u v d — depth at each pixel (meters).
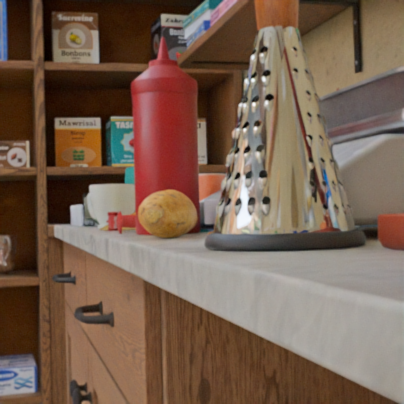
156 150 0.842
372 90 0.697
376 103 0.698
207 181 1.515
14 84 2.196
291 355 0.763
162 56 0.875
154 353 0.739
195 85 0.869
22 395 1.965
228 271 0.363
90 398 1.283
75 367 1.728
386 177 0.576
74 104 2.295
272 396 0.756
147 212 0.705
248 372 0.750
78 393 1.275
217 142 2.306
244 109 0.496
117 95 2.331
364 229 0.853
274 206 0.465
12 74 2.041
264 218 0.465
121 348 0.900
